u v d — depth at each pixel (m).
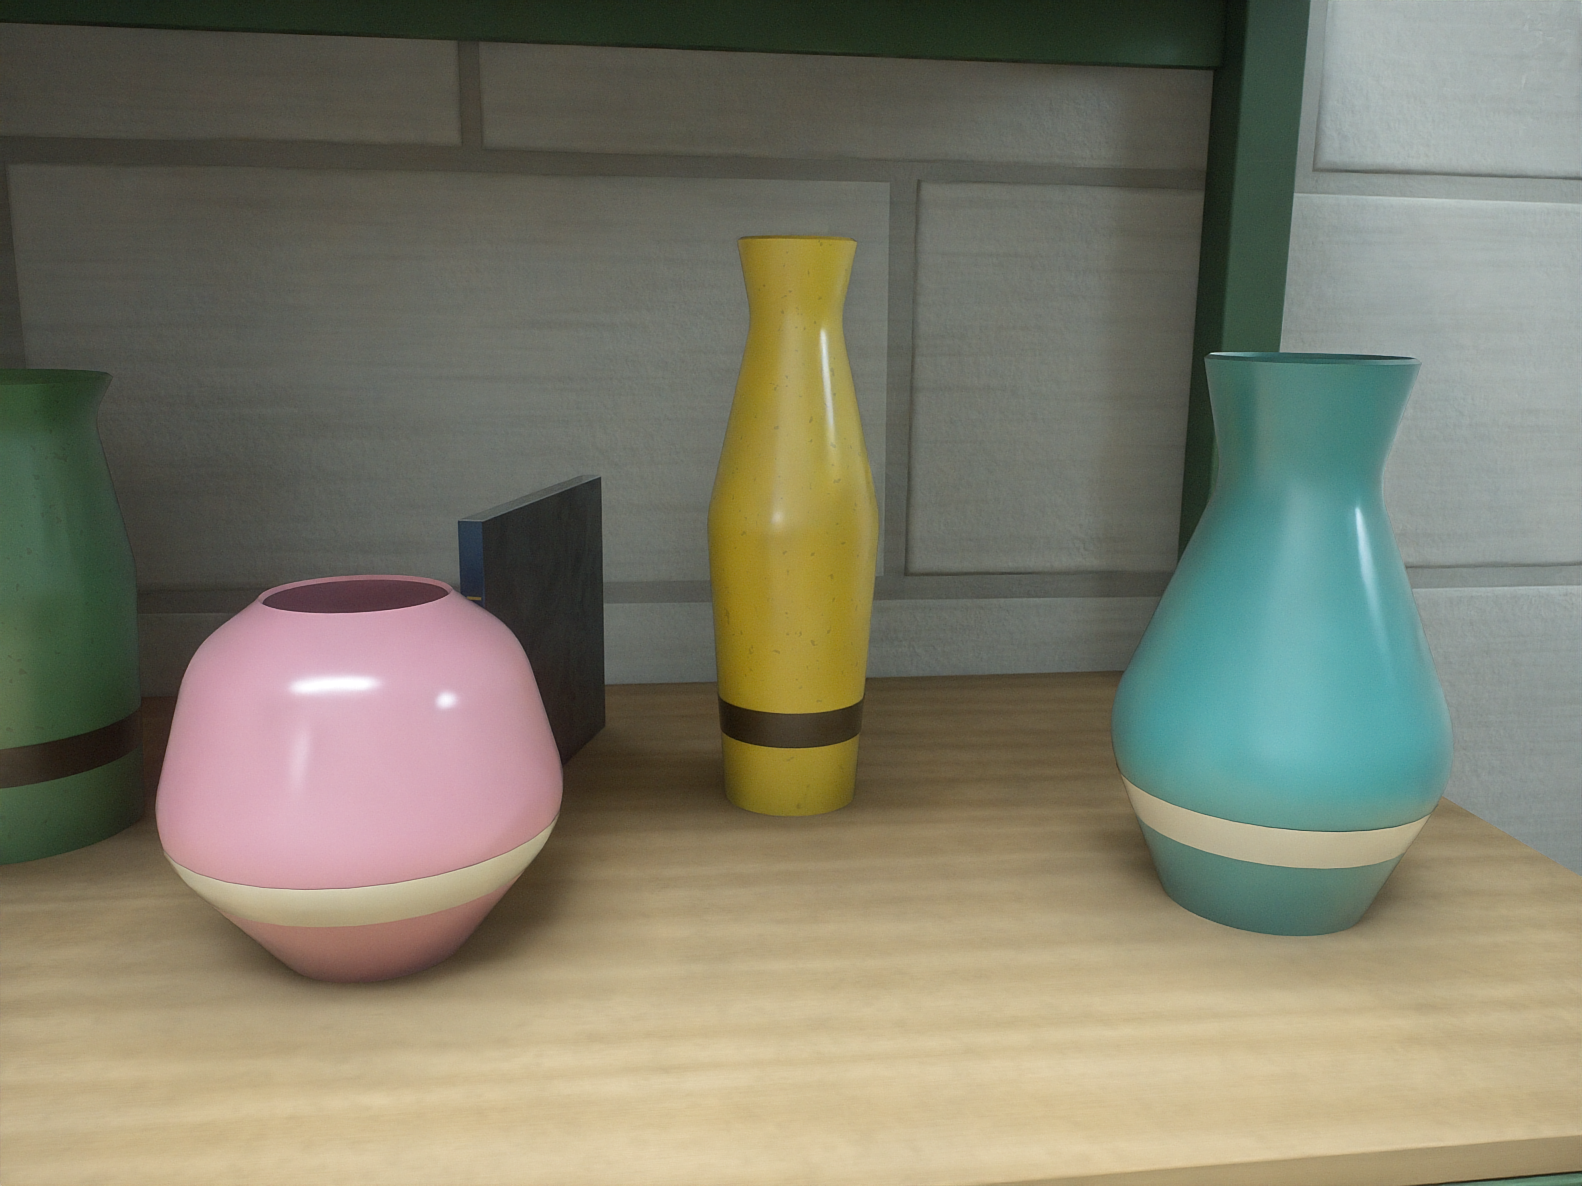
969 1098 0.361
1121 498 0.771
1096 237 0.737
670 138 0.694
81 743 0.508
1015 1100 0.360
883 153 0.711
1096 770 0.617
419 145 0.680
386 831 0.379
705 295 0.715
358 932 0.393
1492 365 0.787
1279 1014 0.406
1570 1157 0.351
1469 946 0.451
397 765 0.381
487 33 0.656
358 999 0.407
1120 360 0.754
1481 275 0.774
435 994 0.411
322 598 0.450
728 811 0.562
